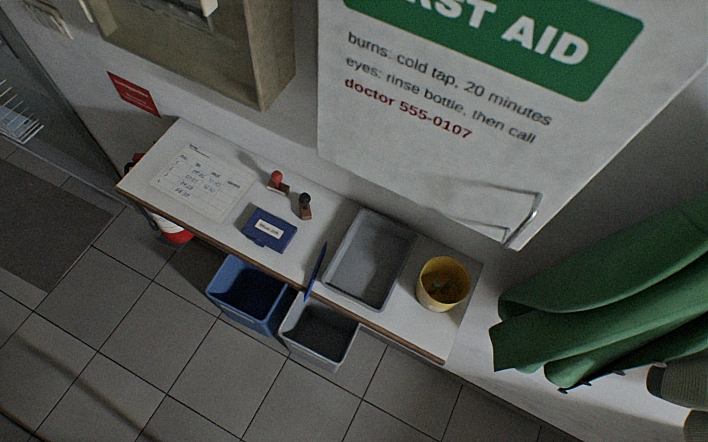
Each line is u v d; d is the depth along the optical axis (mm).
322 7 429
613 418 1307
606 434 1451
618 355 659
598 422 1396
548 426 1673
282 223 938
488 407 1730
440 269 912
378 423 1675
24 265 1854
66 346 1721
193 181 987
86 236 1937
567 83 370
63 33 995
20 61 1276
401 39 416
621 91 354
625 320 573
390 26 410
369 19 415
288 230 931
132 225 1985
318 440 1633
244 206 967
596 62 344
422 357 1735
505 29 358
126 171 1251
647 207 612
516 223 556
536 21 341
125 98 1132
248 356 1756
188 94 967
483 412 1720
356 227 952
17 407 1608
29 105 1567
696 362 826
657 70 327
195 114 1025
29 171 2076
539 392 1431
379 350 1805
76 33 986
